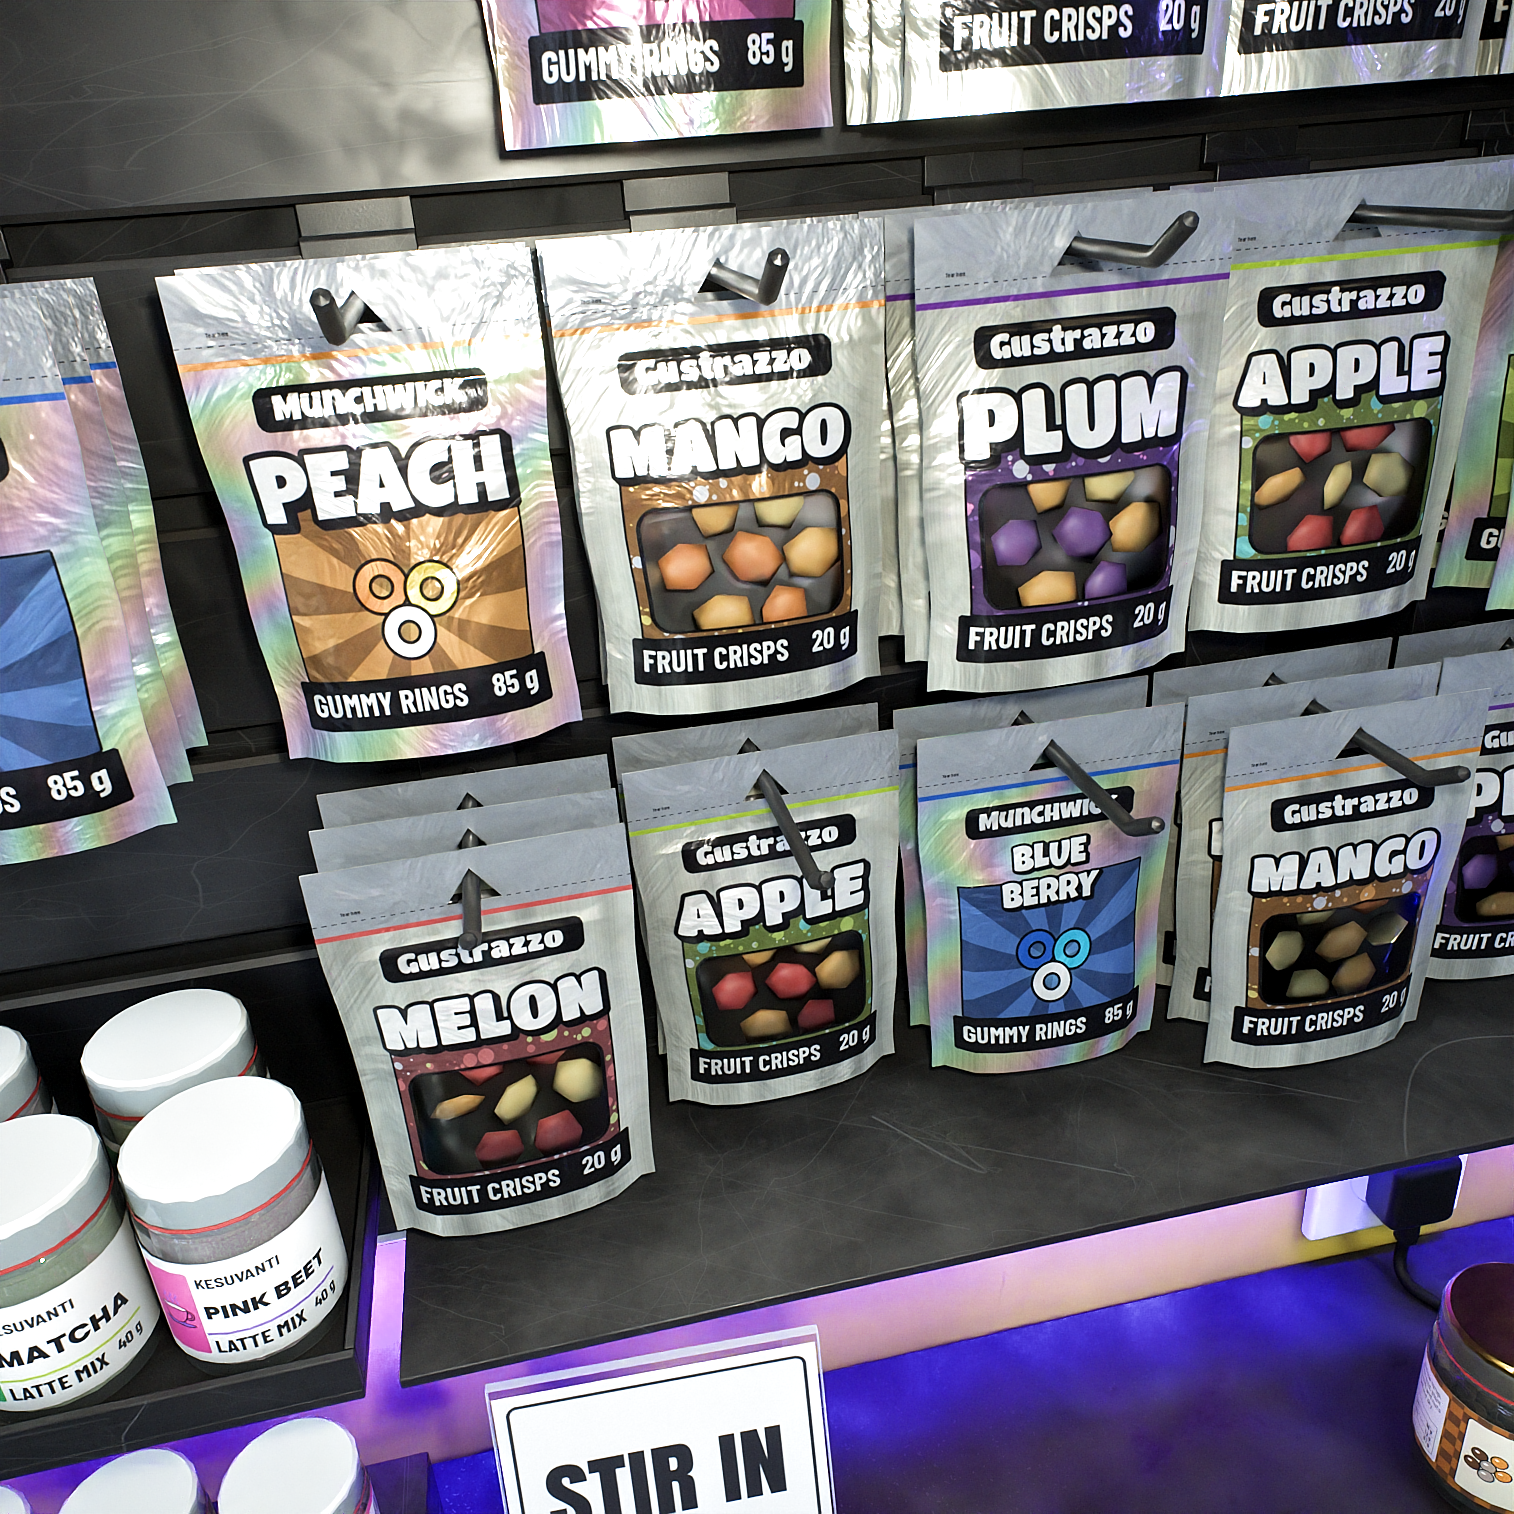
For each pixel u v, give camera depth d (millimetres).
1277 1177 424
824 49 323
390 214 368
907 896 457
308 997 459
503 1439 474
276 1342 378
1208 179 406
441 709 358
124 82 337
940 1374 616
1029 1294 632
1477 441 410
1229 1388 599
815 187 398
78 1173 360
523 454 345
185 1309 369
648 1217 426
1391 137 429
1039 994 441
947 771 410
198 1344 375
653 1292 398
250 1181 357
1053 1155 439
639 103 311
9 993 452
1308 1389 596
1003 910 429
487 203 381
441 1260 416
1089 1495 557
